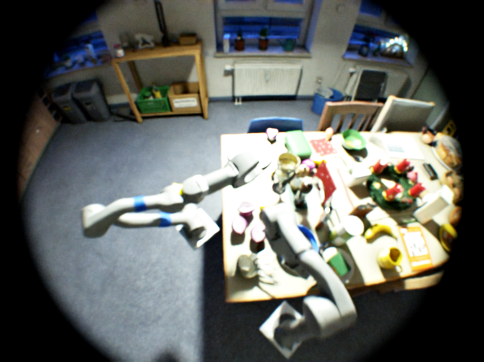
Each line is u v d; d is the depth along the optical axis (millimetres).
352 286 743
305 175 872
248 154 645
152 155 2086
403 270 702
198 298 1342
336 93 2427
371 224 895
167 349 1149
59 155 2086
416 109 1237
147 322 1237
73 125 2386
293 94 2507
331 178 839
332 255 806
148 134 2270
